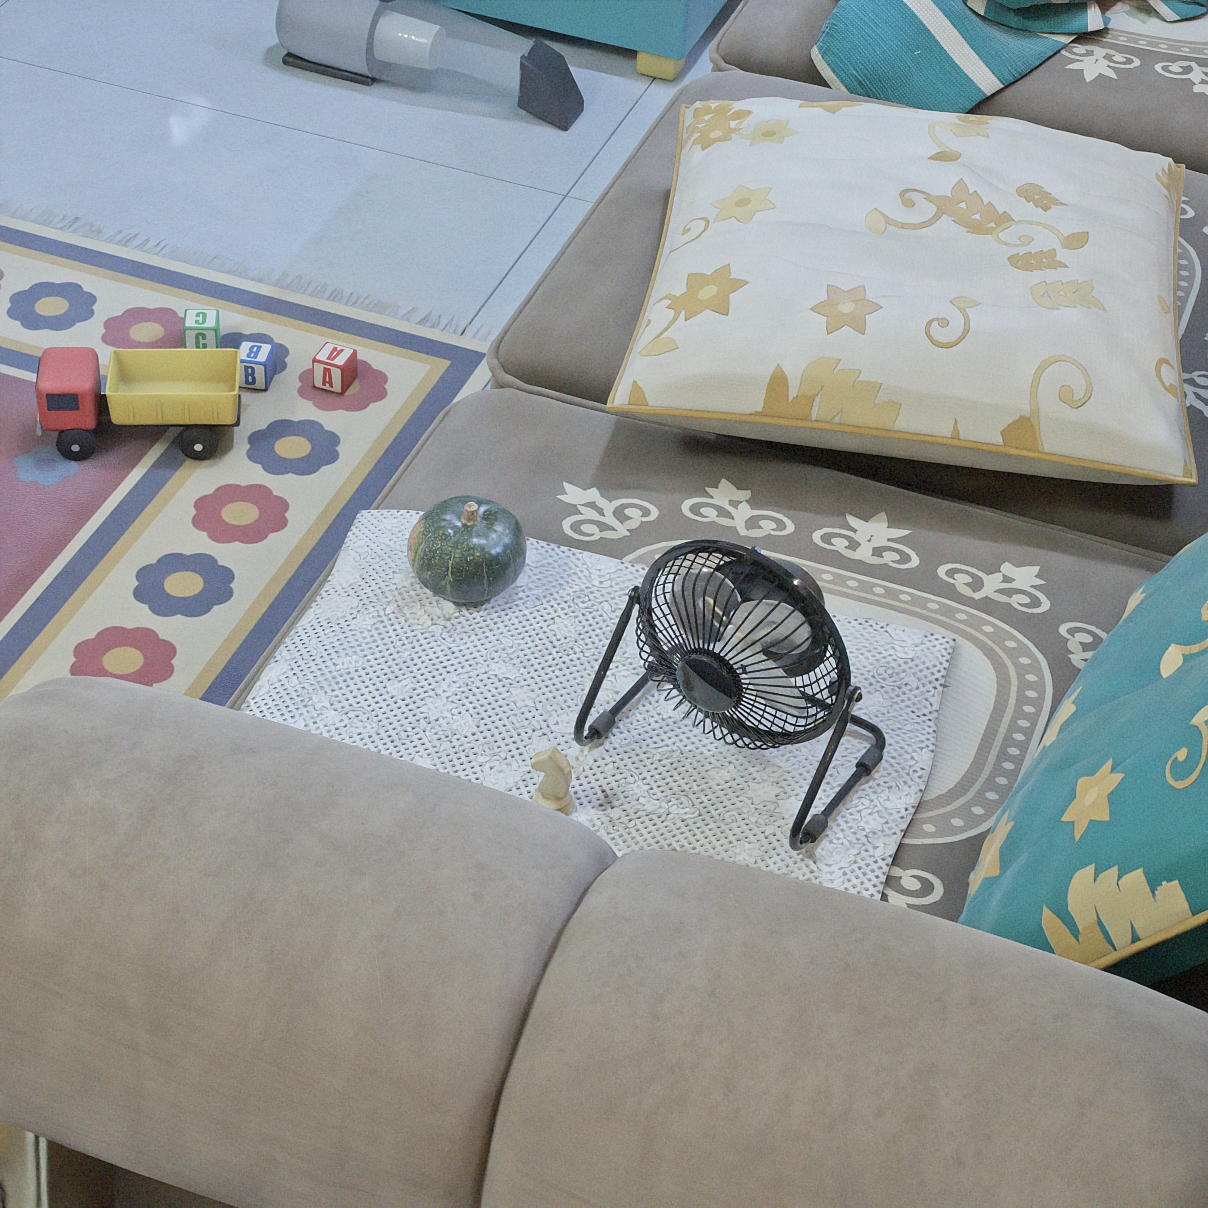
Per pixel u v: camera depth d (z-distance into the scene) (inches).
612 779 55.79
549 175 112.06
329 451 95.62
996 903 50.03
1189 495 65.55
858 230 66.24
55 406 92.68
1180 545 65.20
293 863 43.15
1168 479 62.46
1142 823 46.95
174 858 43.30
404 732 56.89
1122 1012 41.72
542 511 63.21
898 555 62.63
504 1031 41.87
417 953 42.12
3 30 119.47
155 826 43.69
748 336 63.28
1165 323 65.07
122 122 113.60
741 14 85.59
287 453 95.39
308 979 42.15
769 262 64.54
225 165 111.26
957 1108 40.07
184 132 113.22
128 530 91.43
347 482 94.24
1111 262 65.61
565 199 110.60
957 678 59.13
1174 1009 42.49
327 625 59.56
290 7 115.78
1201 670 48.76
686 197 68.59
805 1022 40.98
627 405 63.58
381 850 43.36
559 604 60.31
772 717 57.72
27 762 44.73
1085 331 63.34
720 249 65.34
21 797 44.21
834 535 63.12
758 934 42.27
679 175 71.47
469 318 103.21
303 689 57.92
